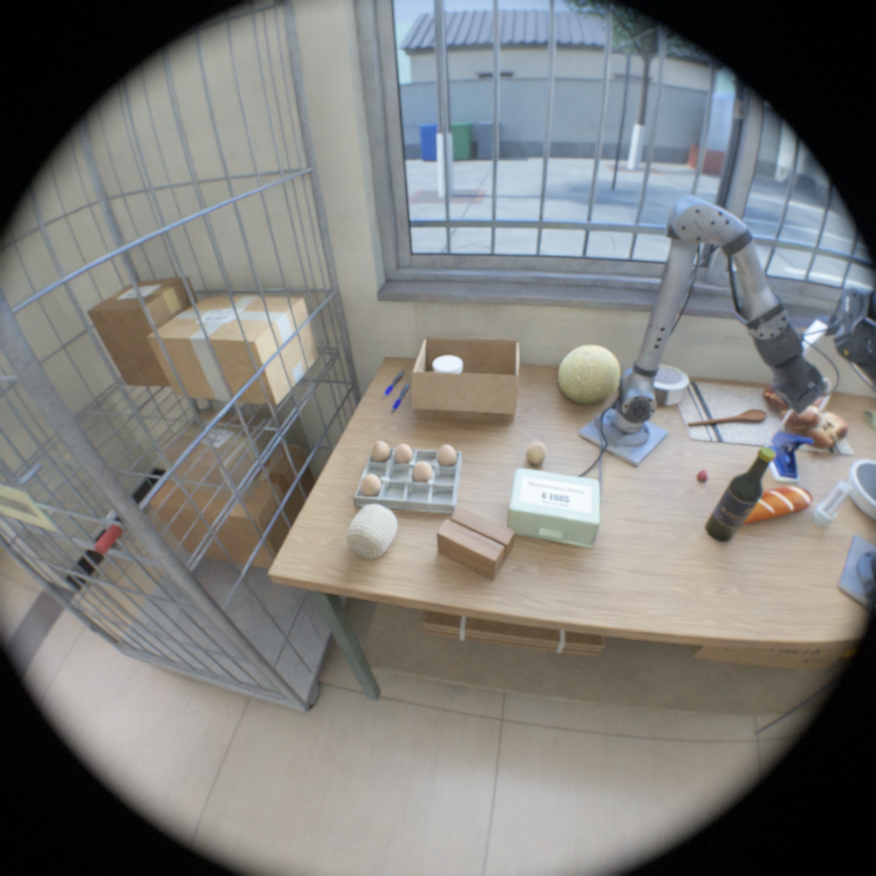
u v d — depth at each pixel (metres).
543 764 1.079
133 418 1.736
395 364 1.210
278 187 0.992
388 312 1.170
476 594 0.657
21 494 0.576
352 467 0.892
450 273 1.137
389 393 1.099
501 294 1.061
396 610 1.242
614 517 0.755
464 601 0.649
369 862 0.912
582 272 1.100
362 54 0.825
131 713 1.197
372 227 1.042
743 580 0.636
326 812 1.009
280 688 0.972
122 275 1.250
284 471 1.374
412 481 0.845
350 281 1.130
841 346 0.653
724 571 0.652
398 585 0.676
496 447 0.916
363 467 0.891
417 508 0.787
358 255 1.077
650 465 0.849
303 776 1.080
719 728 1.088
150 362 1.046
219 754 1.120
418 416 1.006
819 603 0.585
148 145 0.959
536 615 0.625
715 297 1.011
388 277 1.179
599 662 1.087
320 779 1.074
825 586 0.605
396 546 0.734
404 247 1.152
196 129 0.920
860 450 0.835
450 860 0.912
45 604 1.495
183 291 1.067
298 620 1.285
